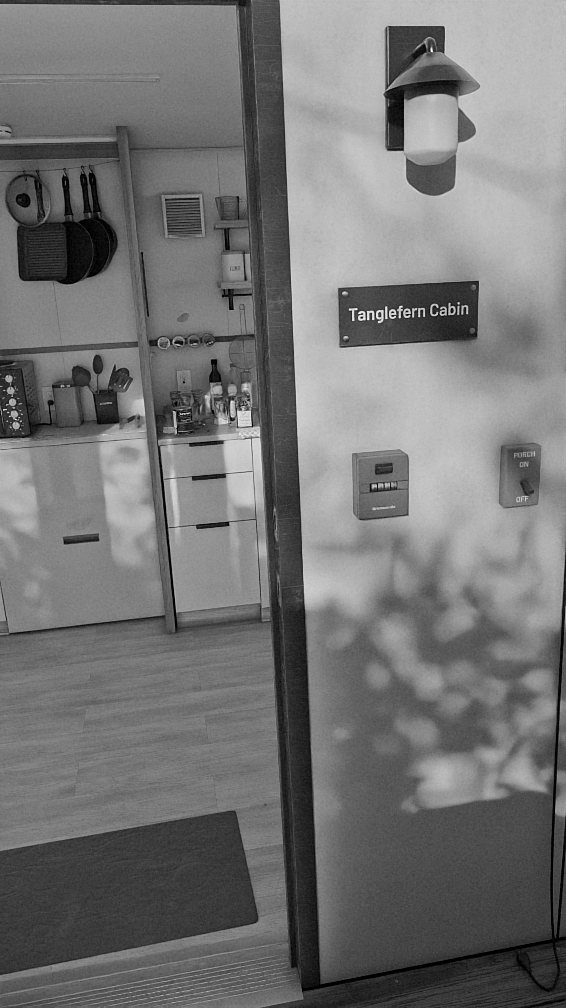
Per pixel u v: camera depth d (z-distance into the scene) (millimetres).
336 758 1616
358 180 1291
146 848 2231
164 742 2740
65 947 1914
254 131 1272
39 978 1834
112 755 2680
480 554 1537
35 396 3612
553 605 1602
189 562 3481
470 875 1773
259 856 2187
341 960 1778
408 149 1201
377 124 1271
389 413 1418
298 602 1494
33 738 2802
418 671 1590
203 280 3697
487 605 1574
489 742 1674
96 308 3648
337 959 1775
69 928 1969
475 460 1476
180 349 3771
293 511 1438
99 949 1903
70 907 2035
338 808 1654
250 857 2185
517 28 1267
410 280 1355
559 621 1616
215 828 2298
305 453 1412
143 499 3553
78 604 3644
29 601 3598
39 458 3417
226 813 2360
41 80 2171
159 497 3370
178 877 2119
